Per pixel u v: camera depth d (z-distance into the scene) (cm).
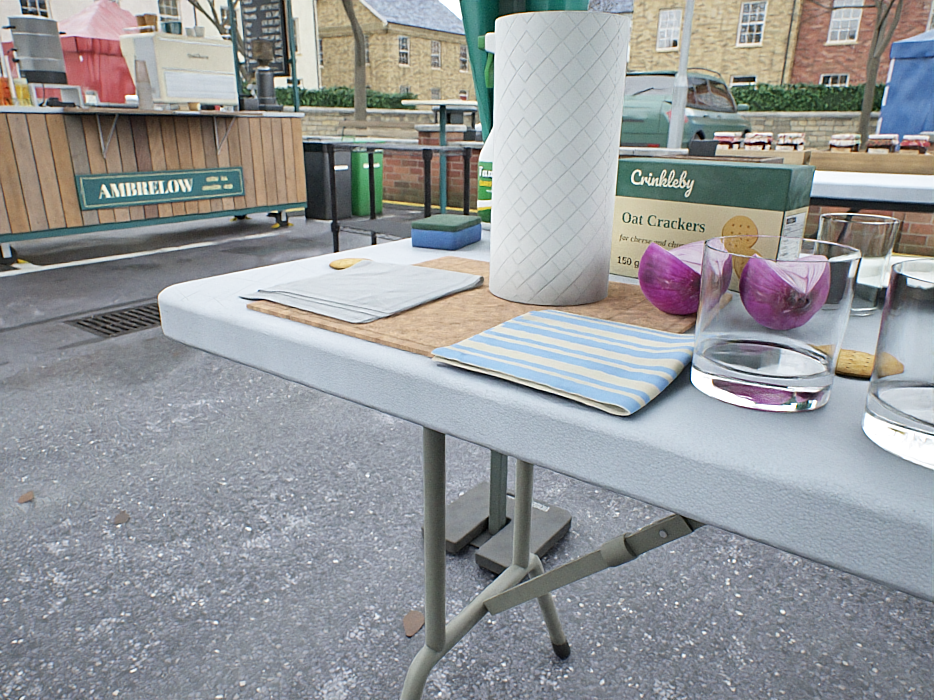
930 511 29.3
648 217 68.3
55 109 410.6
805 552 32.6
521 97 53.9
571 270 57.4
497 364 42.8
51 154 414.4
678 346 45.7
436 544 77.3
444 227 84.1
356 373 48.6
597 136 54.3
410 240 91.7
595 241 57.5
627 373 42.0
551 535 146.7
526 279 58.1
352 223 286.2
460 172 666.3
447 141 666.8
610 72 53.3
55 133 413.9
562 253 56.7
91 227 442.6
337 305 57.0
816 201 196.1
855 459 33.5
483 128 119.7
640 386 39.9
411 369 45.5
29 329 293.9
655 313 56.7
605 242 58.6
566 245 56.5
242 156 520.5
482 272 71.4
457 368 44.9
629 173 68.7
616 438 37.1
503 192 57.6
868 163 219.4
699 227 64.8
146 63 473.2
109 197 445.6
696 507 35.3
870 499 30.4
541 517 153.2
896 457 33.8
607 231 58.5
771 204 59.8
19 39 406.4
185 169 485.4
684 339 48.0
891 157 215.3
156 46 462.9
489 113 123.0
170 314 61.8
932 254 451.9
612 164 56.6
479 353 45.3
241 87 549.9
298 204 574.6
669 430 36.3
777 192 59.2
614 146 56.2
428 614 80.8
